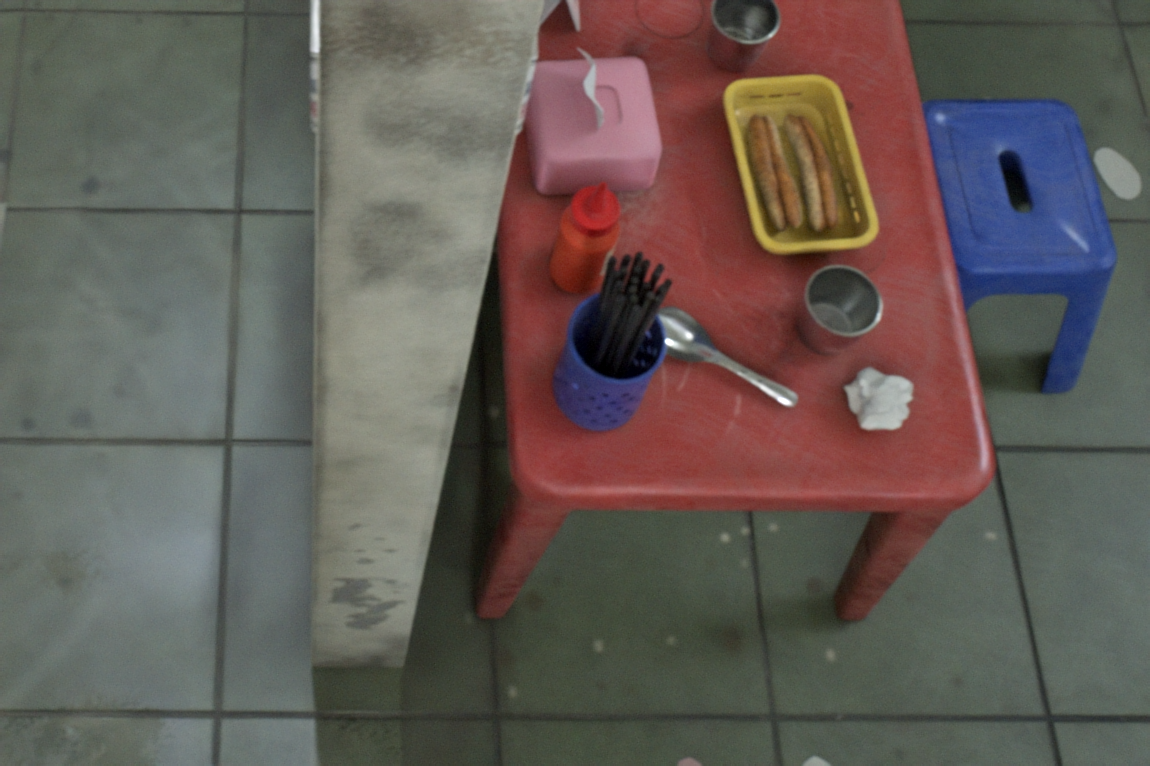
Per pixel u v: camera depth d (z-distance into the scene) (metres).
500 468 1.987
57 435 1.997
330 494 1.349
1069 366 2.007
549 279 1.632
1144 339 2.093
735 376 1.582
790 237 1.658
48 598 1.895
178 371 2.043
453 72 0.806
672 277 1.636
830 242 1.614
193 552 1.926
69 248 2.128
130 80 2.263
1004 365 2.070
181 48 2.292
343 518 1.403
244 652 1.868
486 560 1.812
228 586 1.906
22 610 1.887
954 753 1.827
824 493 1.524
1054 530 1.961
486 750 1.818
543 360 1.587
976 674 1.872
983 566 1.937
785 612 1.904
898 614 1.906
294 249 2.134
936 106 1.966
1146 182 2.212
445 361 1.113
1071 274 1.864
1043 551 1.948
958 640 1.892
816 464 1.538
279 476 1.976
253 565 1.919
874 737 1.834
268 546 1.931
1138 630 1.902
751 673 1.868
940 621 1.903
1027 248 1.871
